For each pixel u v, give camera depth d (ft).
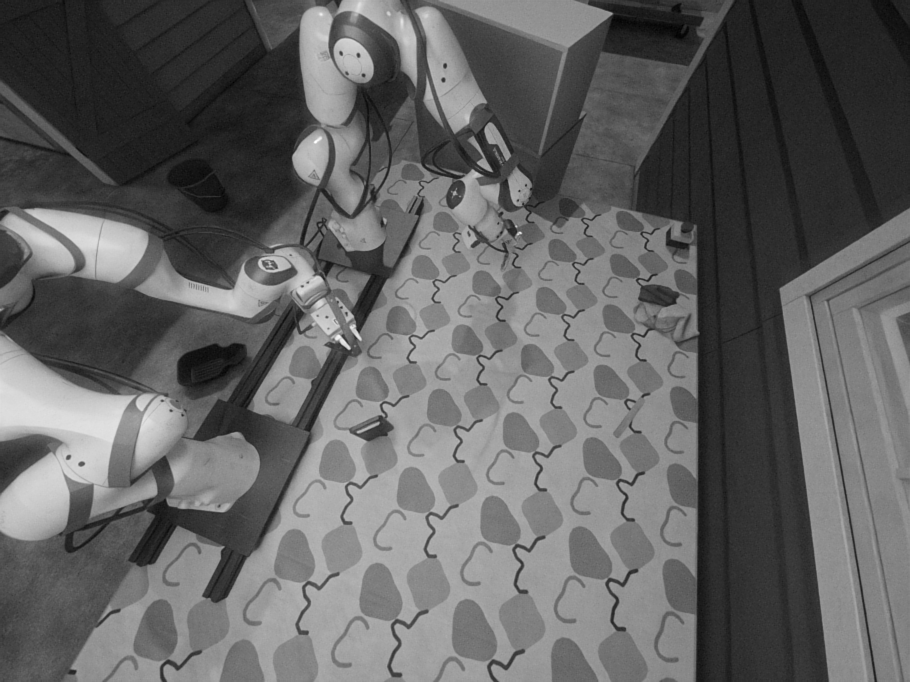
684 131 6.016
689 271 3.706
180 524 2.473
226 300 2.422
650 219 4.057
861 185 2.351
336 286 3.616
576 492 2.709
